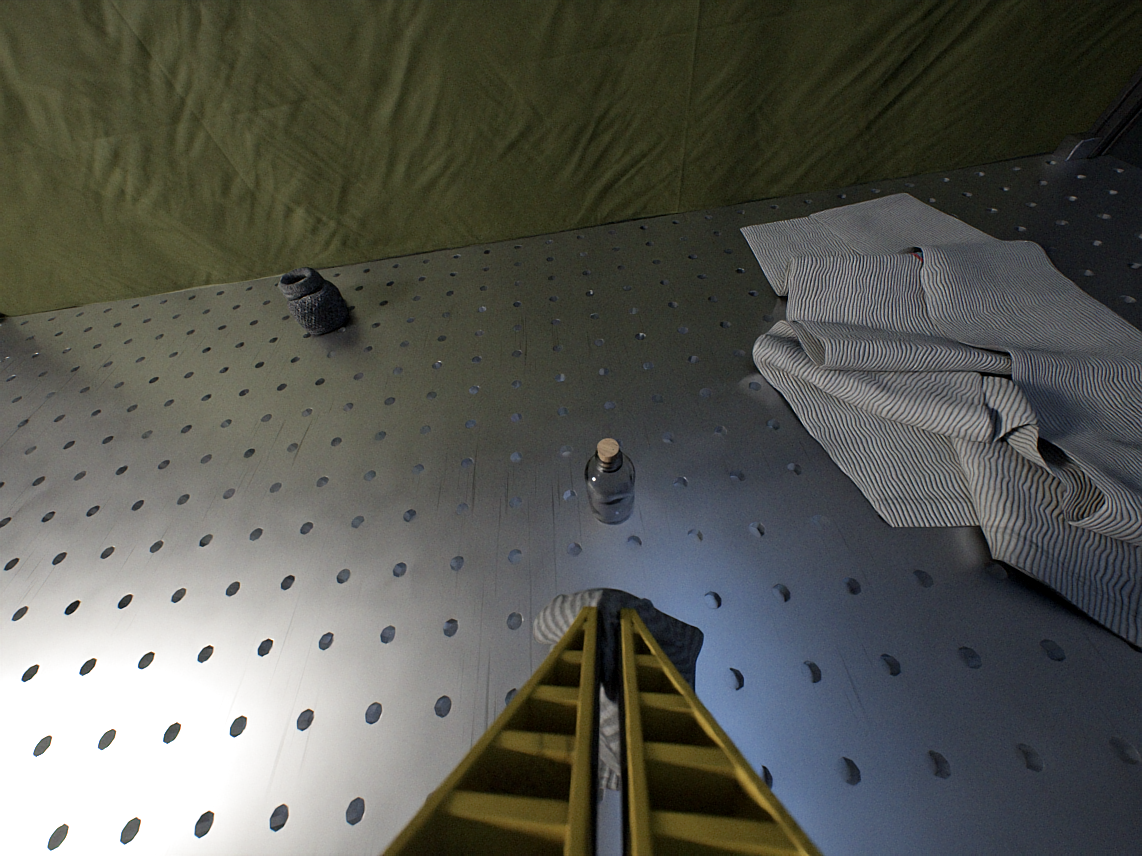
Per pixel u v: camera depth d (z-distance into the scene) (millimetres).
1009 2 462
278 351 542
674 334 468
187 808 259
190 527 389
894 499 319
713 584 301
